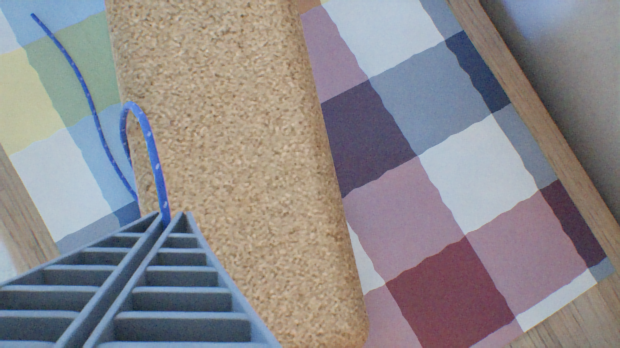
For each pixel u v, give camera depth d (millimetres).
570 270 345
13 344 88
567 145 361
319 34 351
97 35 335
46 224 314
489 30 368
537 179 352
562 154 359
